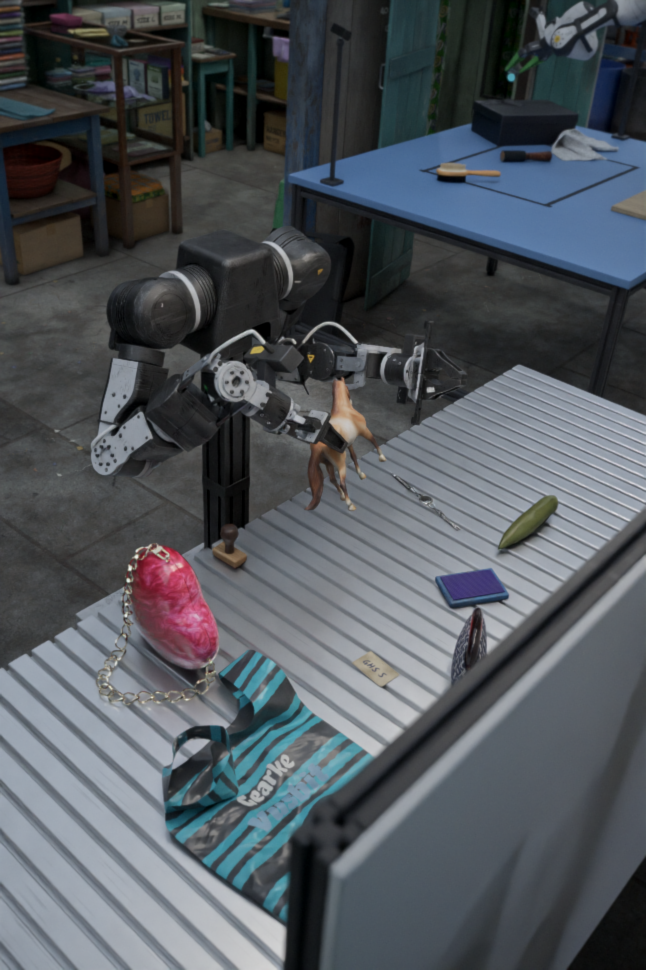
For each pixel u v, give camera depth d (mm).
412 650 1352
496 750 394
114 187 4726
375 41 3738
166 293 1341
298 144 3678
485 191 3247
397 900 378
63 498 2956
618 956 1808
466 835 416
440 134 3874
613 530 1620
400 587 1465
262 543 1538
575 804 591
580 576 457
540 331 4194
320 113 3661
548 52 3317
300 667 1312
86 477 3058
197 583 1235
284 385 3645
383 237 4145
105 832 1077
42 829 1088
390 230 4193
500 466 1770
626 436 1892
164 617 1229
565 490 1717
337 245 3719
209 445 1636
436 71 5211
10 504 2914
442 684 1299
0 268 4454
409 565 1512
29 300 4171
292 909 353
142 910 1000
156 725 1216
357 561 1513
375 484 1697
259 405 1298
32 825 1079
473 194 3210
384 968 408
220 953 967
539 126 3773
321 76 3578
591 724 521
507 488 1710
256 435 3329
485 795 412
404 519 1614
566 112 3806
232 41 6401
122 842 1067
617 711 564
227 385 1270
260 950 983
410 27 3713
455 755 362
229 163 6092
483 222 2970
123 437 1349
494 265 4677
